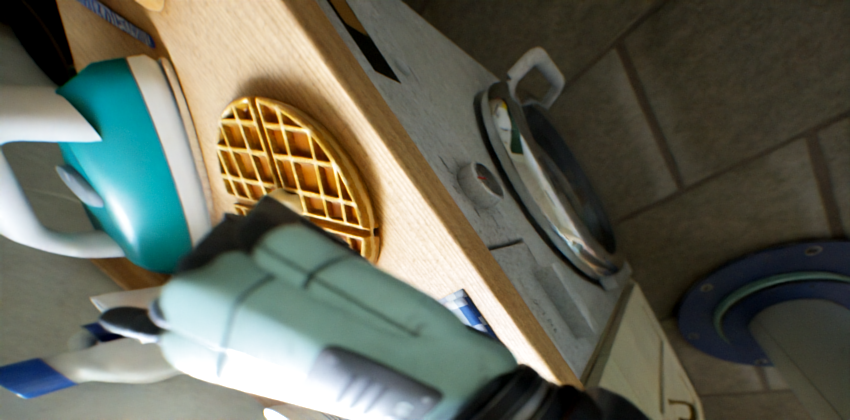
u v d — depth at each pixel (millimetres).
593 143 758
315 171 198
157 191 266
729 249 766
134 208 272
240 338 75
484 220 273
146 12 193
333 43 168
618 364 431
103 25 218
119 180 248
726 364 959
